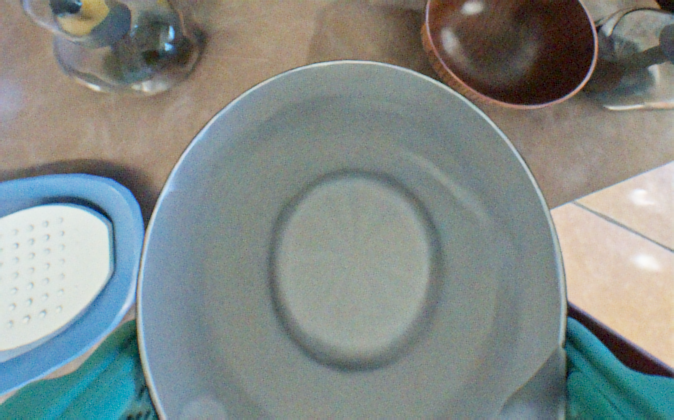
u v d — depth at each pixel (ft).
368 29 0.990
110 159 0.821
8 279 0.690
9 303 0.675
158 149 0.836
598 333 1.211
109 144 0.833
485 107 0.926
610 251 3.092
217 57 0.931
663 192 3.311
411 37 0.989
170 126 0.857
